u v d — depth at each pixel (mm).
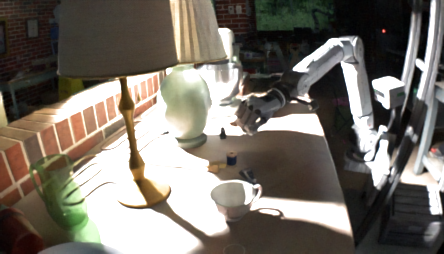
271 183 590
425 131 1330
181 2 673
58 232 445
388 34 6530
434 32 511
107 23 398
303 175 599
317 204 480
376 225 928
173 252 406
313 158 671
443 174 802
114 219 501
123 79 527
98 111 934
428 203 738
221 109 1062
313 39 8172
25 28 3692
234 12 3571
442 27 483
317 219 435
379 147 949
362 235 809
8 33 3349
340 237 369
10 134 642
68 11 408
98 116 934
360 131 978
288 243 391
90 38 402
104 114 970
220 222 479
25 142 605
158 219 501
